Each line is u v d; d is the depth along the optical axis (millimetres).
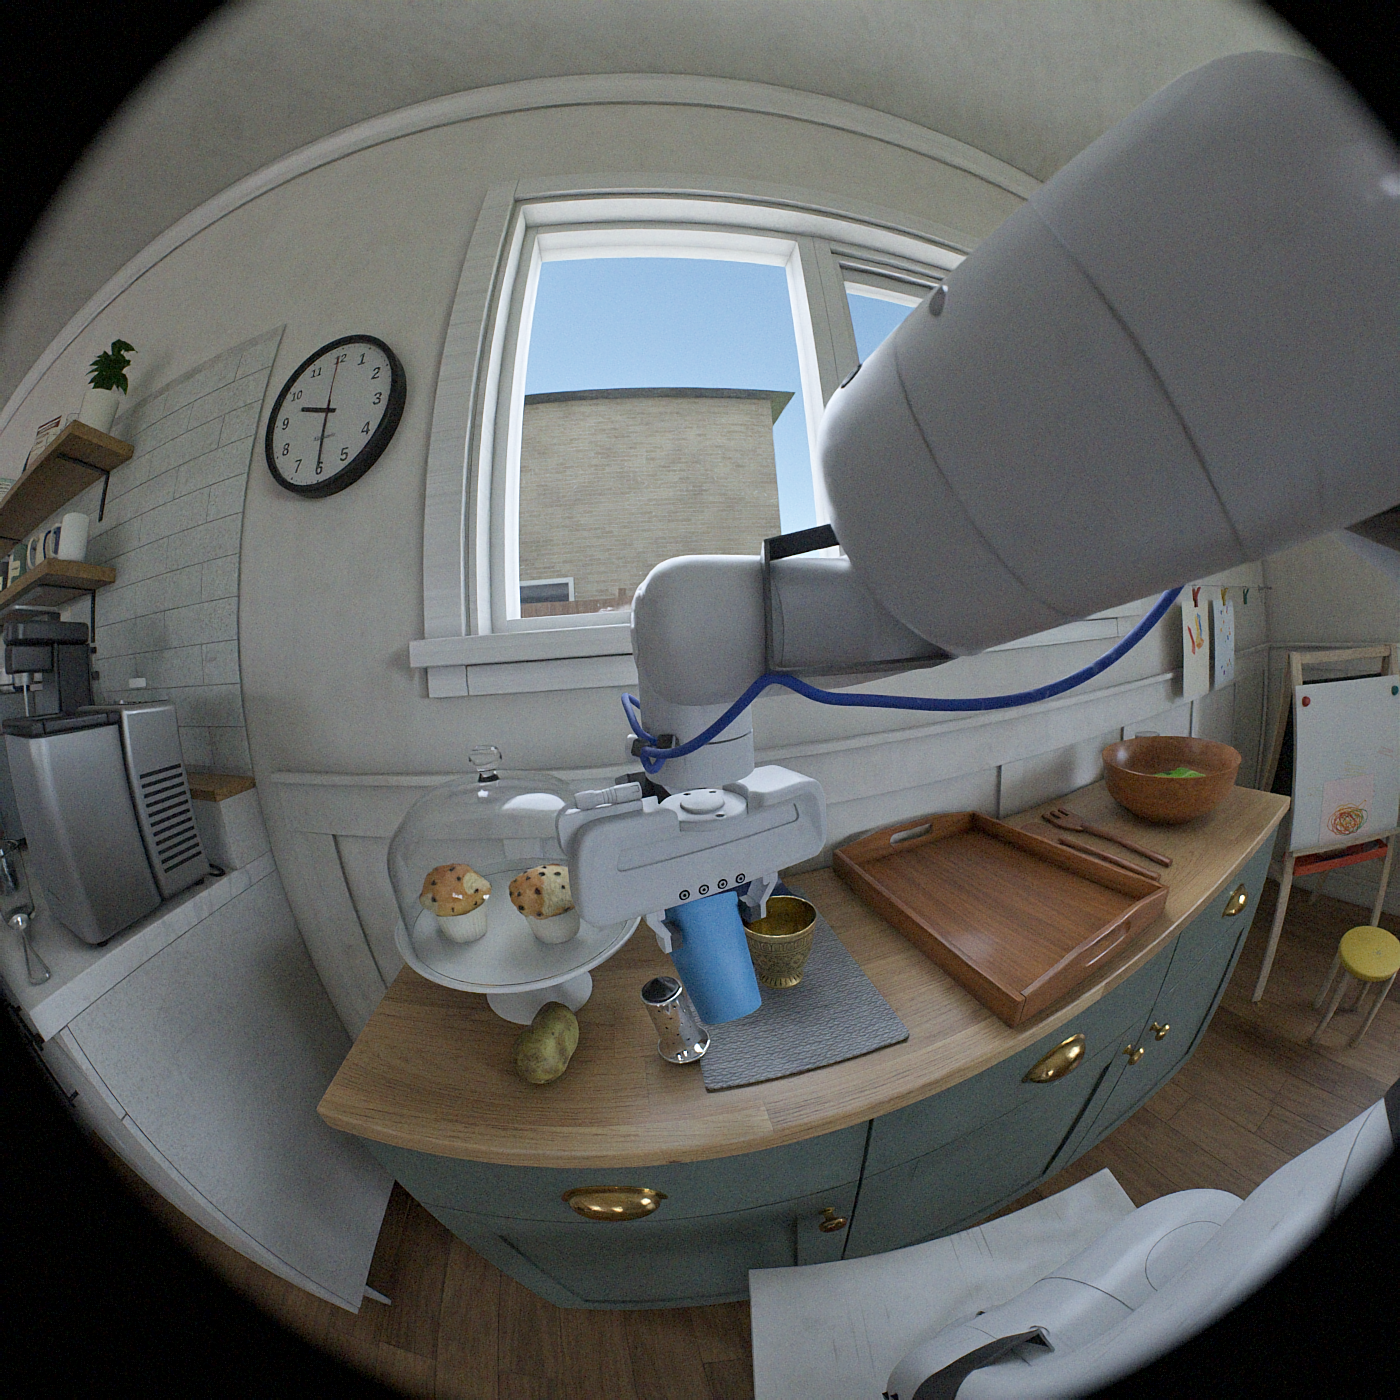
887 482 87
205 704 488
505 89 531
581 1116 251
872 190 789
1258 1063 365
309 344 534
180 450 447
